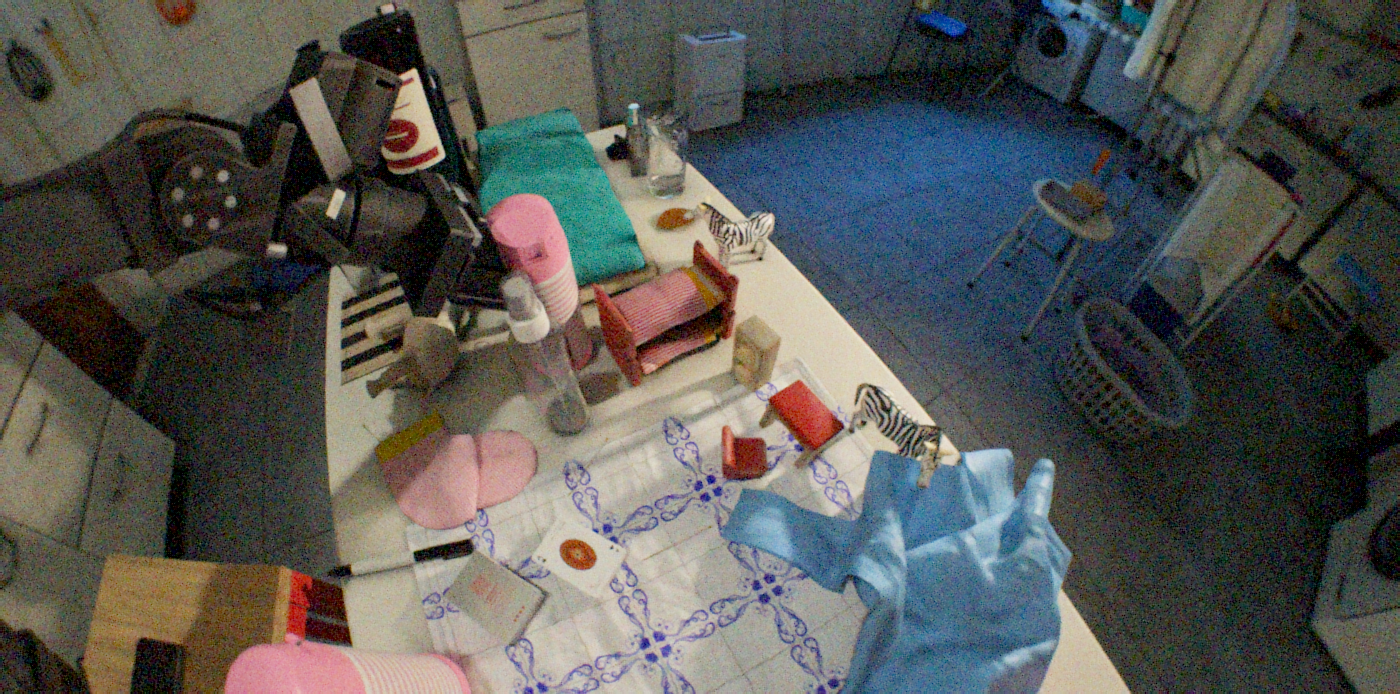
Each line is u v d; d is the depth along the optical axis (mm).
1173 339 1374
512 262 354
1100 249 1731
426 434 436
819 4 2232
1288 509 830
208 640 261
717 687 297
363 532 373
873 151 2181
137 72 1017
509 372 487
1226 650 642
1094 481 1059
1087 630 284
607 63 2122
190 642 255
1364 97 926
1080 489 1051
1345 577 538
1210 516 905
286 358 261
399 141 452
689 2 2042
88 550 581
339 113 209
